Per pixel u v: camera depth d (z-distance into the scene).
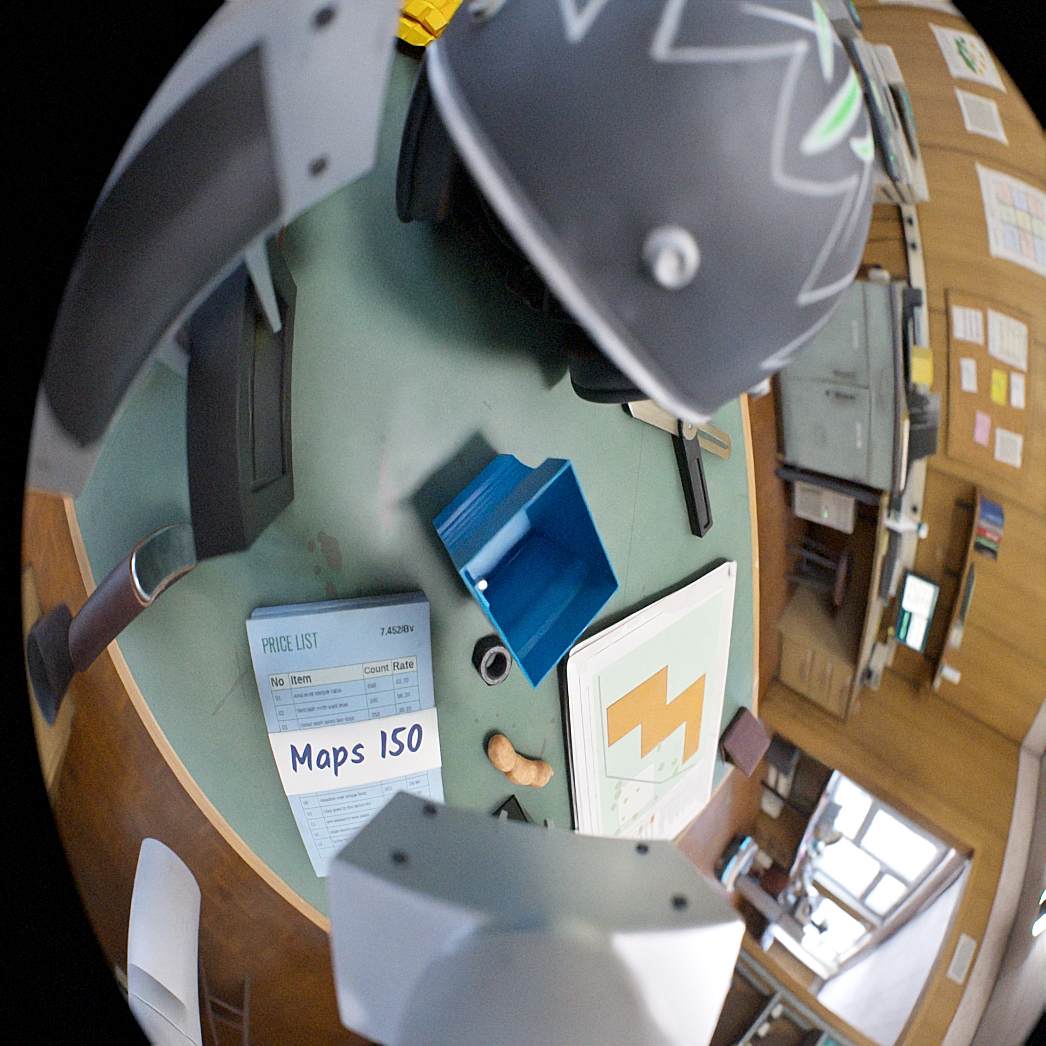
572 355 0.247
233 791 0.183
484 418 0.271
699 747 0.579
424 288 0.217
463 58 0.056
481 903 0.083
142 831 0.343
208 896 0.556
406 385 0.229
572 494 0.222
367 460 0.224
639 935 0.084
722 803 2.815
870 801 3.068
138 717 0.398
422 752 0.268
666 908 0.097
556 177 0.071
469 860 0.104
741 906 5.491
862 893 3.534
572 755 0.399
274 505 0.146
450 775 0.321
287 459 0.176
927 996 0.663
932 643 1.890
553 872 0.111
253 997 0.639
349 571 0.232
